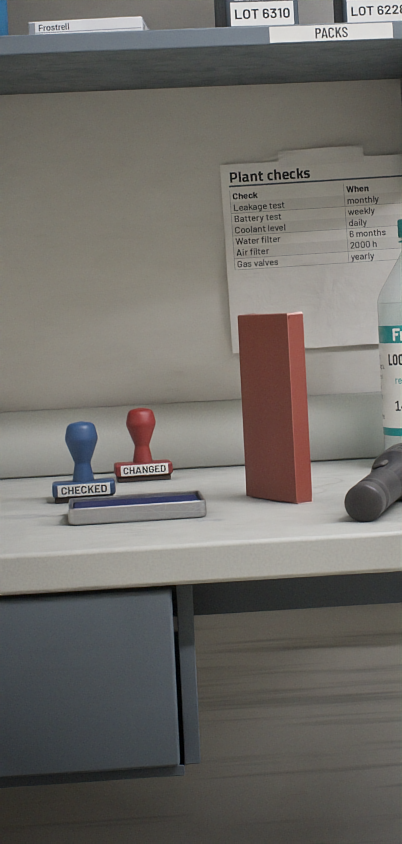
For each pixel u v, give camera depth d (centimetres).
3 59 147.4
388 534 119.4
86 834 171.2
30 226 172.1
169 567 118.3
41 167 172.3
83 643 118.2
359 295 173.7
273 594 169.6
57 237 172.3
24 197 172.1
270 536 119.8
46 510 141.9
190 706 120.2
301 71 164.9
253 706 172.7
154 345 172.7
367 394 172.3
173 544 118.6
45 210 172.2
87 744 118.0
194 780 172.1
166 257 173.0
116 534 124.9
